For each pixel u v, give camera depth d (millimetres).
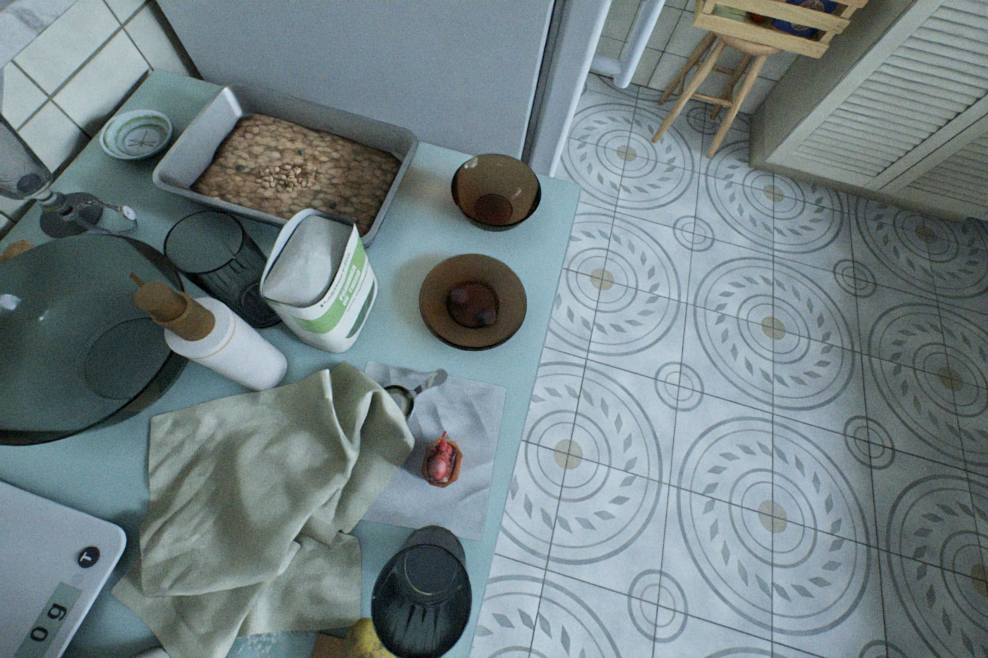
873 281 1548
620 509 1181
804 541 1183
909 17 1111
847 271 1557
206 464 457
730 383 1351
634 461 1235
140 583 415
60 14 437
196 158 599
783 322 1453
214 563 403
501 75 586
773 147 1567
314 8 575
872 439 1313
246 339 406
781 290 1503
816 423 1320
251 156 617
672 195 1637
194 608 401
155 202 585
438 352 530
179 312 332
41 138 577
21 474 445
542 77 584
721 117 1827
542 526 1149
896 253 1606
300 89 713
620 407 1294
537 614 1071
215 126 617
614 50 1761
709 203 1635
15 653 374
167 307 320
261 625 398
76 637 396
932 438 1329
